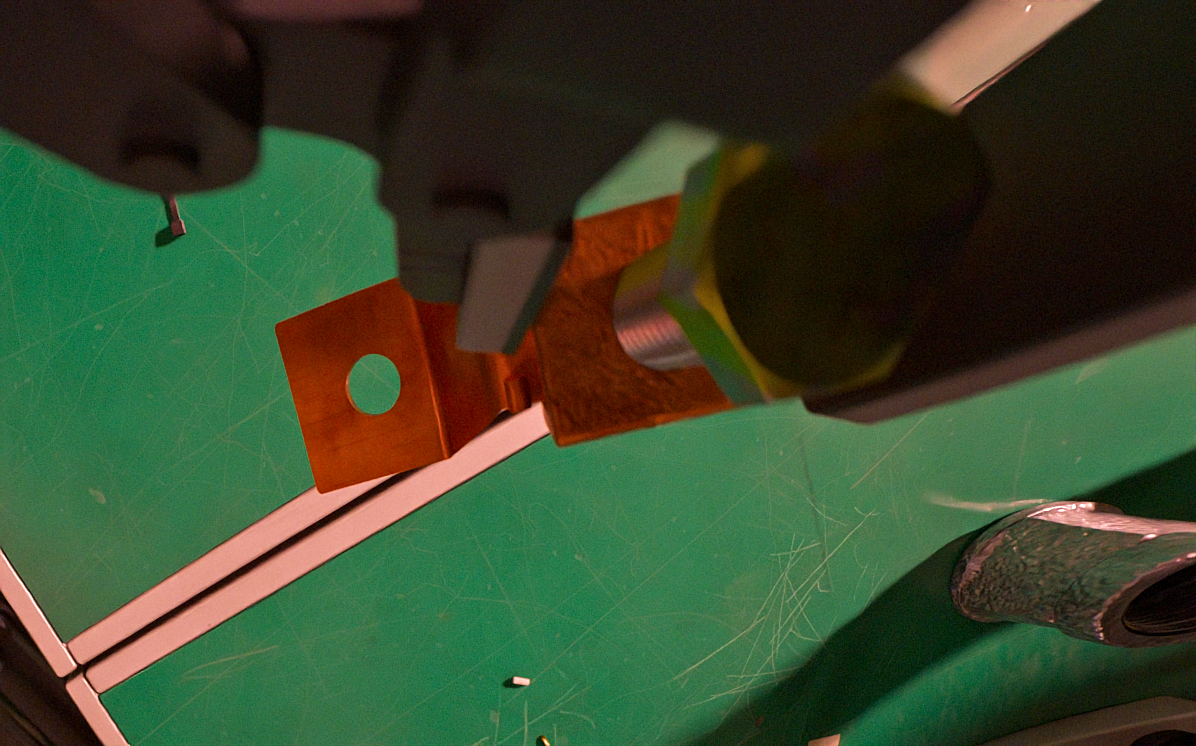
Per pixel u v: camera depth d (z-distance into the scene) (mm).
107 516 277
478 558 258
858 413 53
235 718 309
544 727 284
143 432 260
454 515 252
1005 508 200
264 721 307
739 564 235
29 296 243
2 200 229
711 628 249
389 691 290
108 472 269
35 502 280
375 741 302
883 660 235
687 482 227
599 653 265
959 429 192
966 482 198
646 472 230
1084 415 185
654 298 58
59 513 280
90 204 225
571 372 73
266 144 207
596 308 69
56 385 257
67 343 249
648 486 232
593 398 73
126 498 273
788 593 235
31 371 256
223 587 284
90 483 272
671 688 264
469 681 281
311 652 288
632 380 70
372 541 263
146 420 258
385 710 294
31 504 280
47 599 299
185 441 259
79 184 223
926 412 192
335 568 271
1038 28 153
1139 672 217
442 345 107
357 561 268
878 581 222
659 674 263
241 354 241
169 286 234
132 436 261
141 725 319
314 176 209
